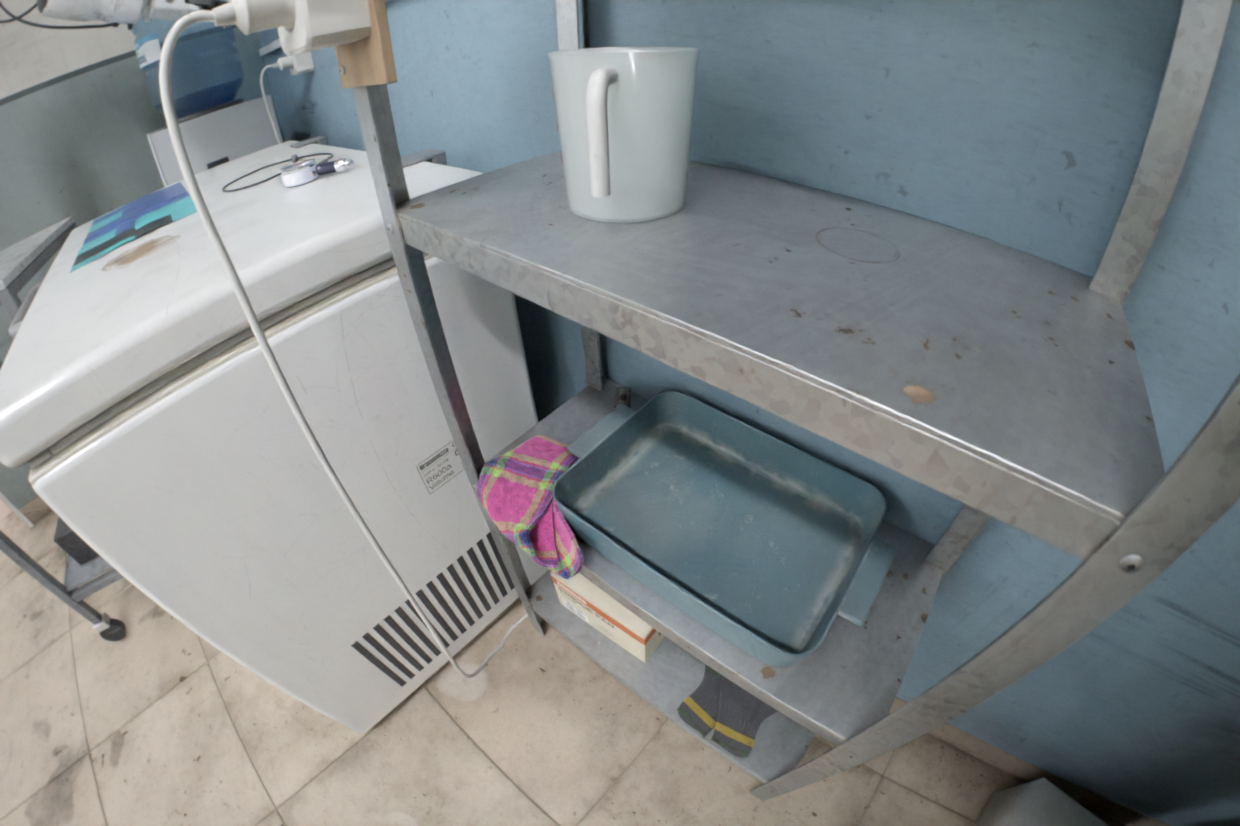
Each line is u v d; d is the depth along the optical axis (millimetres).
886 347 215
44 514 974
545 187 411
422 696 794
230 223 484
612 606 703
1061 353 209
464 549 748
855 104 353
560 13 443
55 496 252
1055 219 291
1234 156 179
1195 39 152
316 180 599
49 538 920
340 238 424
